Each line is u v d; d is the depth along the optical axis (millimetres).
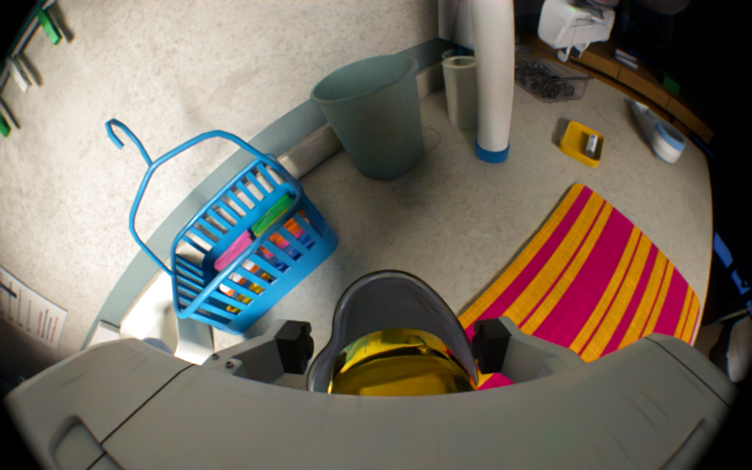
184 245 311
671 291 104
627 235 159
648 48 264
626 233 160
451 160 294
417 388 65
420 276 226
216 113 248
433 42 346
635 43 302
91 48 78
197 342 227
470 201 253
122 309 292
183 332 215
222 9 162
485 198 249
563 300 163
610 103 259
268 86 267
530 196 230
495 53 157
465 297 201
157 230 281
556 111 287
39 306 123
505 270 201
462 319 189
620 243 160
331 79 268
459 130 322
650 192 164
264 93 270
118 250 245
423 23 309
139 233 261
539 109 300
